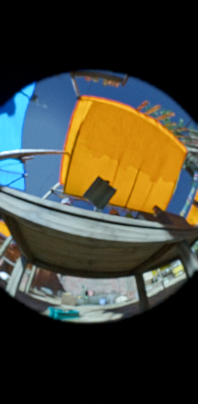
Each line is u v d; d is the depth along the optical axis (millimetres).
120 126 1214
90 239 237
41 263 533
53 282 2581
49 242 392
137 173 1641
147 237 272
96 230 261
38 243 412
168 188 1775
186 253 227
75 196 1826
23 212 228
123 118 1117
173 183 1735
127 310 519
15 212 213
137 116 1072
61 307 775
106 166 1613
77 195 1739
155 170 1559
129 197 1813
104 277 561
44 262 553
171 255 616
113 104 1007
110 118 1168
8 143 1275
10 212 207
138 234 281
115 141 1380
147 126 1131
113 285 3005
